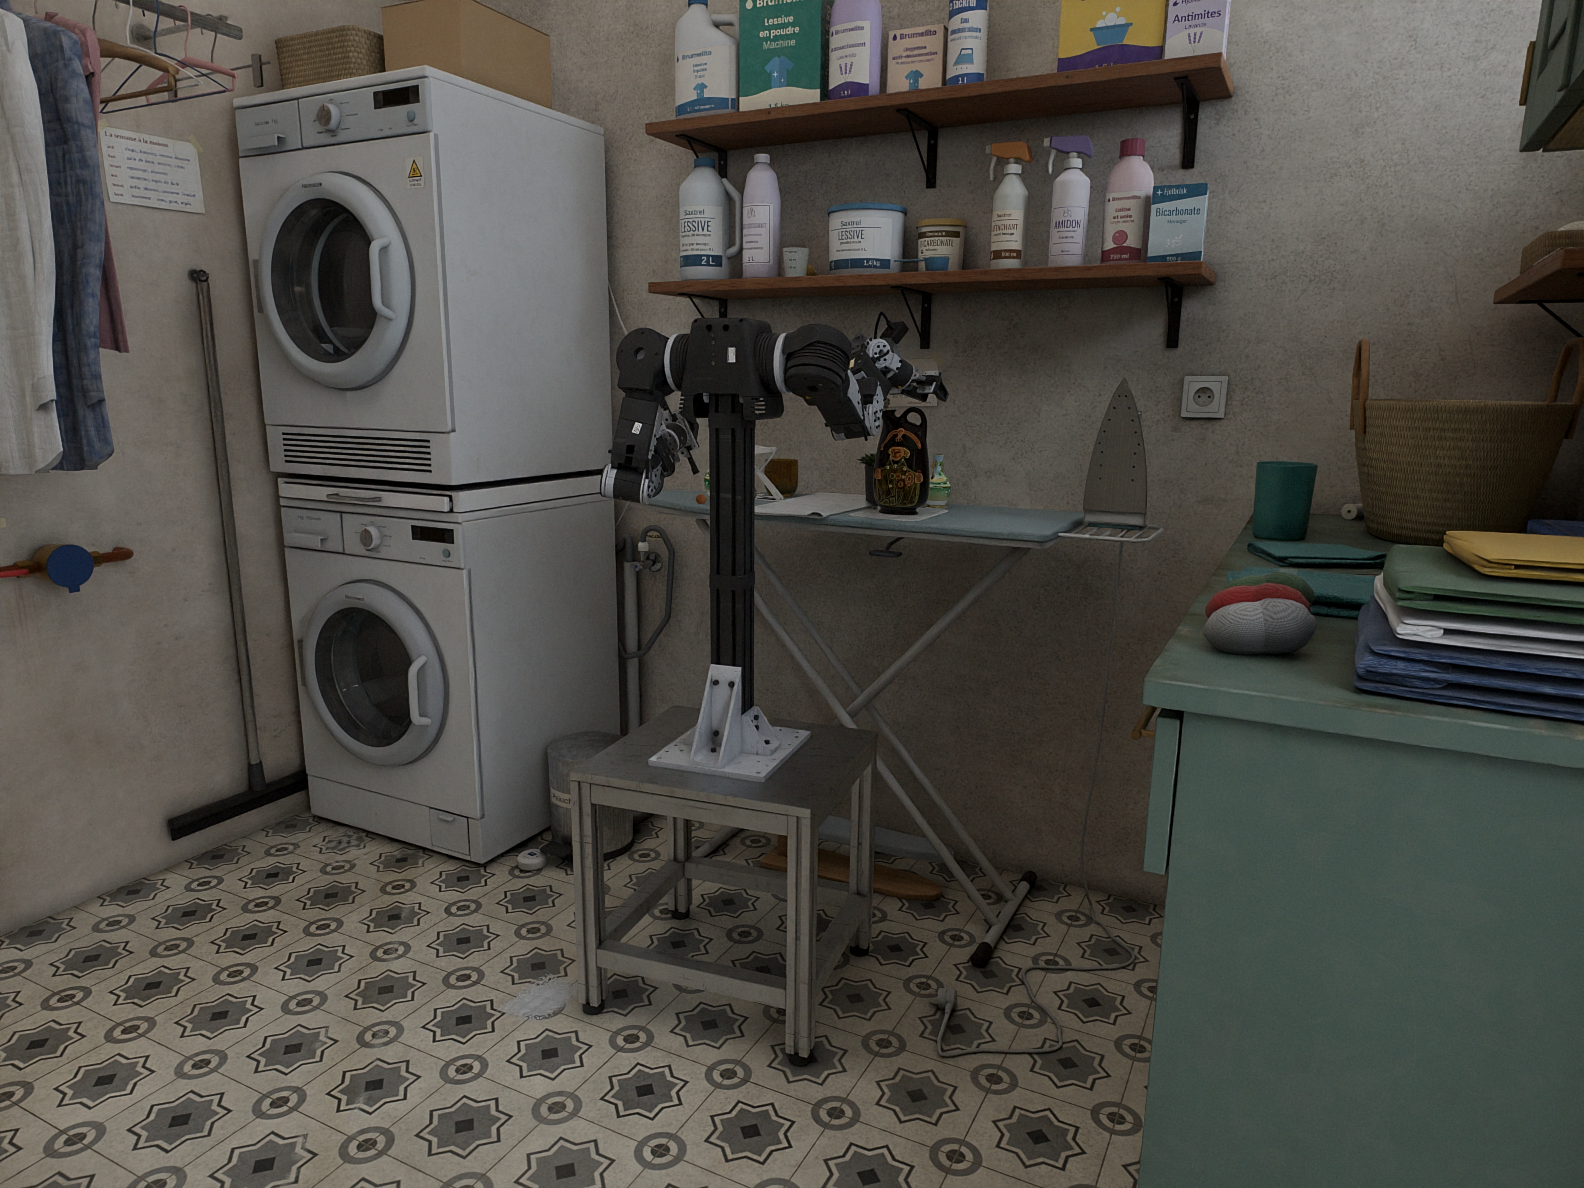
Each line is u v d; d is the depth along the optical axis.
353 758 2.571
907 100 2.012
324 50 2.276
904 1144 1.575
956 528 1.927
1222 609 0.949
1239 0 1.914
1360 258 1.902
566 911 2.250
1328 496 1.999
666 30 2.461
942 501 2.196
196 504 2.395
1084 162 2.089
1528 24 1.730
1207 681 0.863
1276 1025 0.887
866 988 1.978
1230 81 1.889
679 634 2.777
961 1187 1.492
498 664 2.405
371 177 2.158
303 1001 1.916
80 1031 1.822
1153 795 0.900
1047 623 2.304
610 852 2.492
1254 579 1.068
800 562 2.564
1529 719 0.773
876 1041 1.820
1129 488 1.942
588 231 2.520
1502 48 1.752
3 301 1.702
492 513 2.334
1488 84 1.769
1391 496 1.617
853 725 2.239
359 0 2.631
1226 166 1.974
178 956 2.059
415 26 2.205
